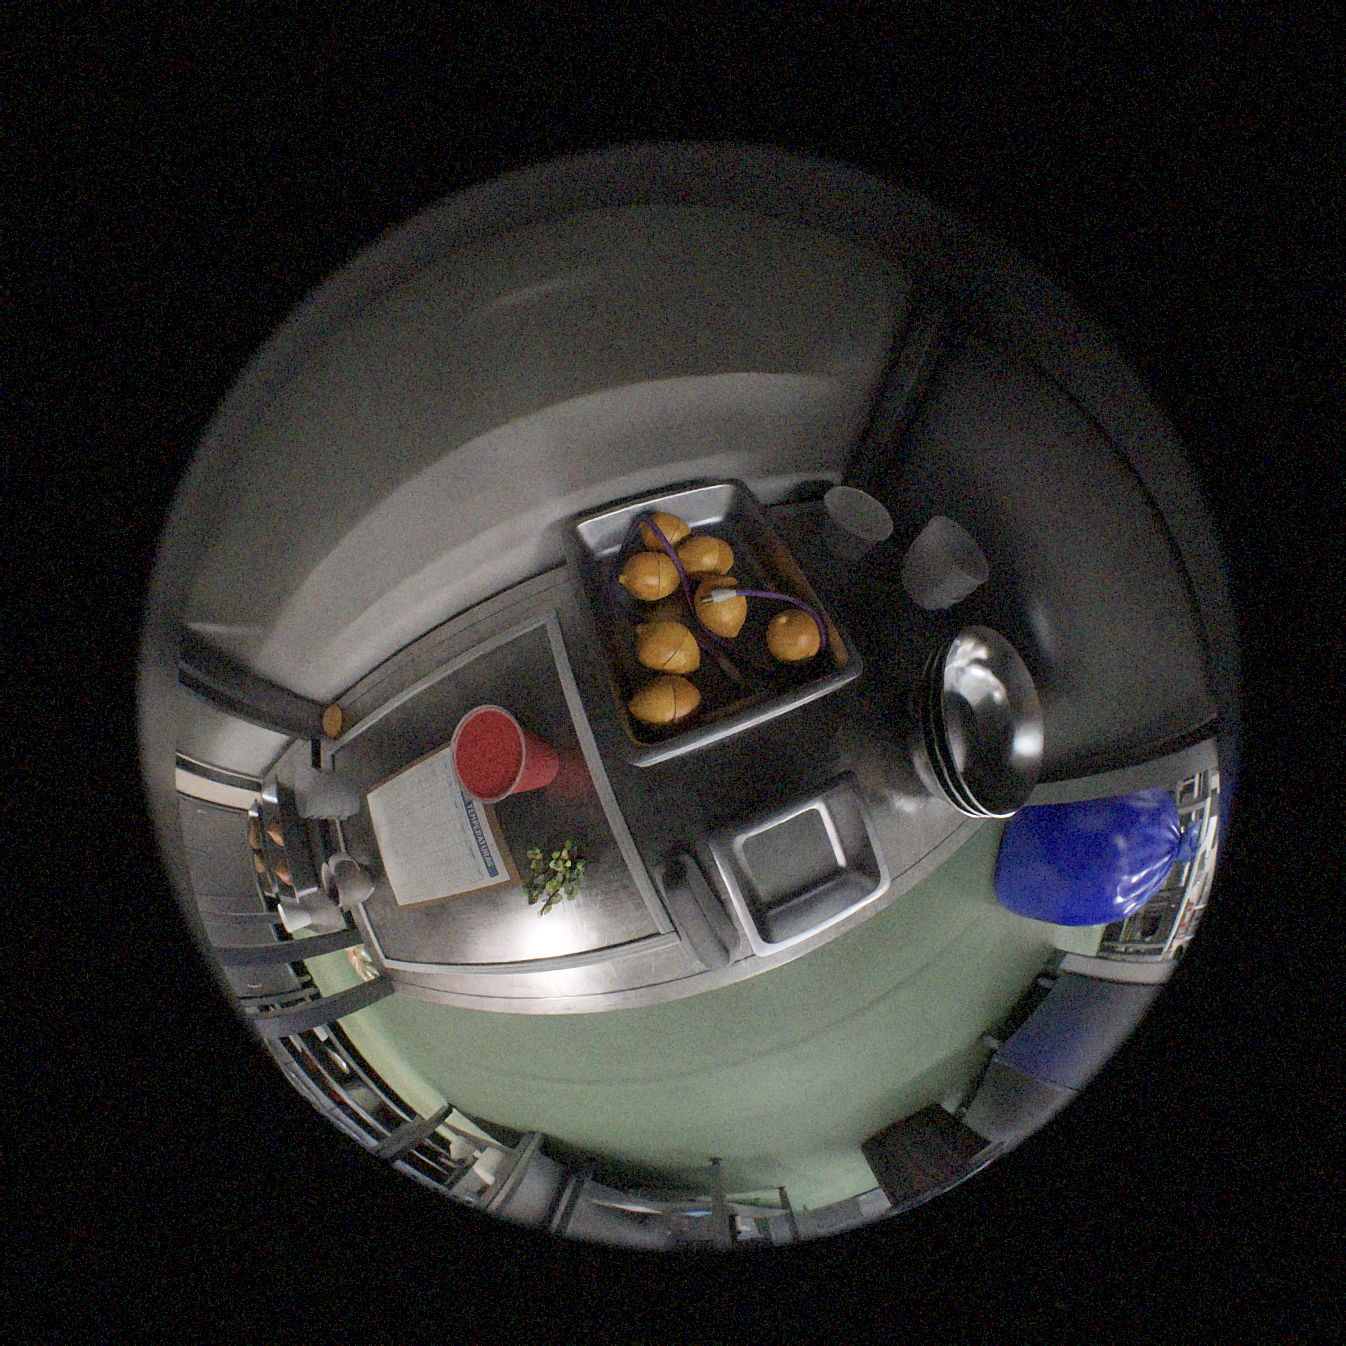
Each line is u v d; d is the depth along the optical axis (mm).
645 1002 283
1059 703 240
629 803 363
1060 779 216
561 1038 381
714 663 371
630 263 77
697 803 363
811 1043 376
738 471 421
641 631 326
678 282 112
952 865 492
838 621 316
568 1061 353
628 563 343
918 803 355
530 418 229
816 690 295
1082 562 140
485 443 229
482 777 257
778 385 273
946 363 155
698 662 345
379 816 336
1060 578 188
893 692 400
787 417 330
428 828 338
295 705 289
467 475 253
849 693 399
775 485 472
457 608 447
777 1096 306
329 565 205
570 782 369
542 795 364
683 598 396
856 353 211
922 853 334
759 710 290
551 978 289
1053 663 241
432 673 402
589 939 311
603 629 347
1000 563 288
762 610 391
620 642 377
